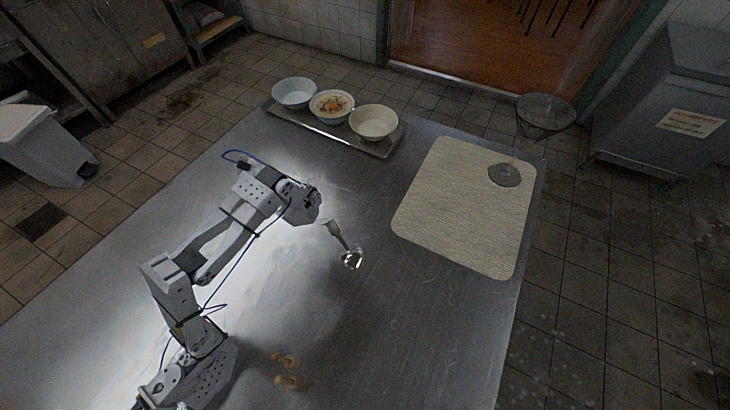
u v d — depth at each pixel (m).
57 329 0.488
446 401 0.431
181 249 0.321
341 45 2.443
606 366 1.161
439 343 0.476
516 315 1.273
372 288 0.528
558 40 2.669
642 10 1.466
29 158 1.452
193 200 0.642
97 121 2.020
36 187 1.685
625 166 1.608
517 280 0.537
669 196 1.645
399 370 0.454
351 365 0.458
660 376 1.141
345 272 0.546
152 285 0.299
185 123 2.007
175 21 2.570
